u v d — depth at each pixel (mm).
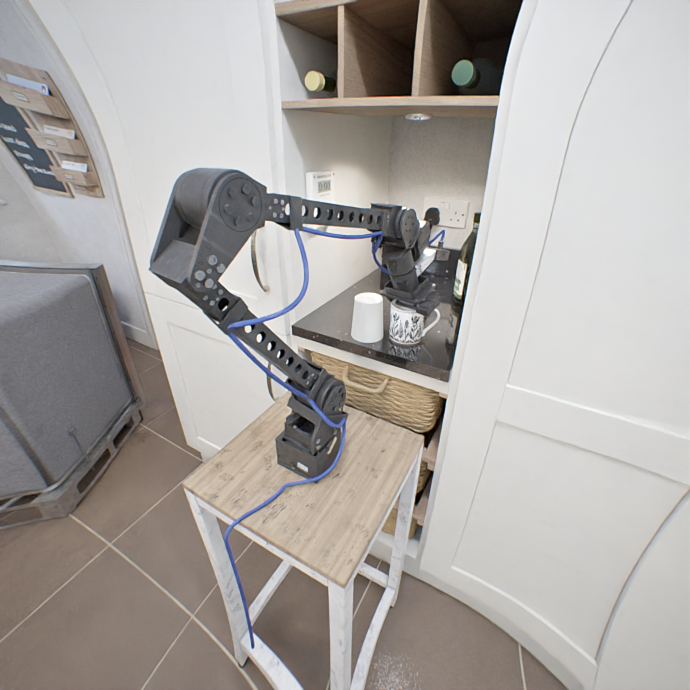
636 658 825
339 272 1077
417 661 1031
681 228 483
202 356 1197
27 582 1255
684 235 485
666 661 792
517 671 1044
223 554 787
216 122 777
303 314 958
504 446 766
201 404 1339
